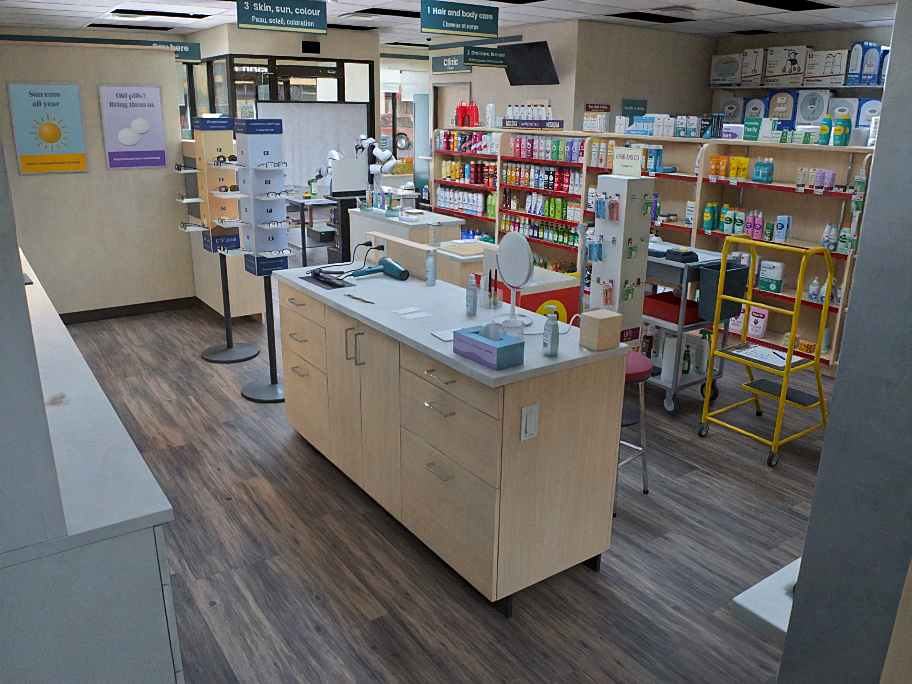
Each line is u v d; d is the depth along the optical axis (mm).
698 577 2758
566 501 2538
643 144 6018
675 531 3066
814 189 4793
